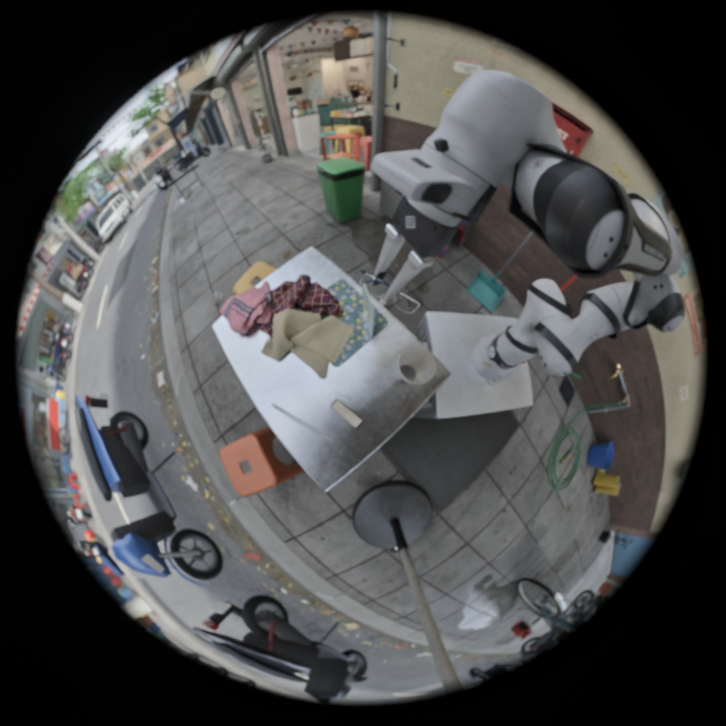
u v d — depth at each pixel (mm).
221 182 2135
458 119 66
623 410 561
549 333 306
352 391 558
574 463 868
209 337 1209
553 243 90
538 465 922
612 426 691
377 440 519
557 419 1007
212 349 1182
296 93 2531
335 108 2383
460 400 619
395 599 664
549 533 701
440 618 527
